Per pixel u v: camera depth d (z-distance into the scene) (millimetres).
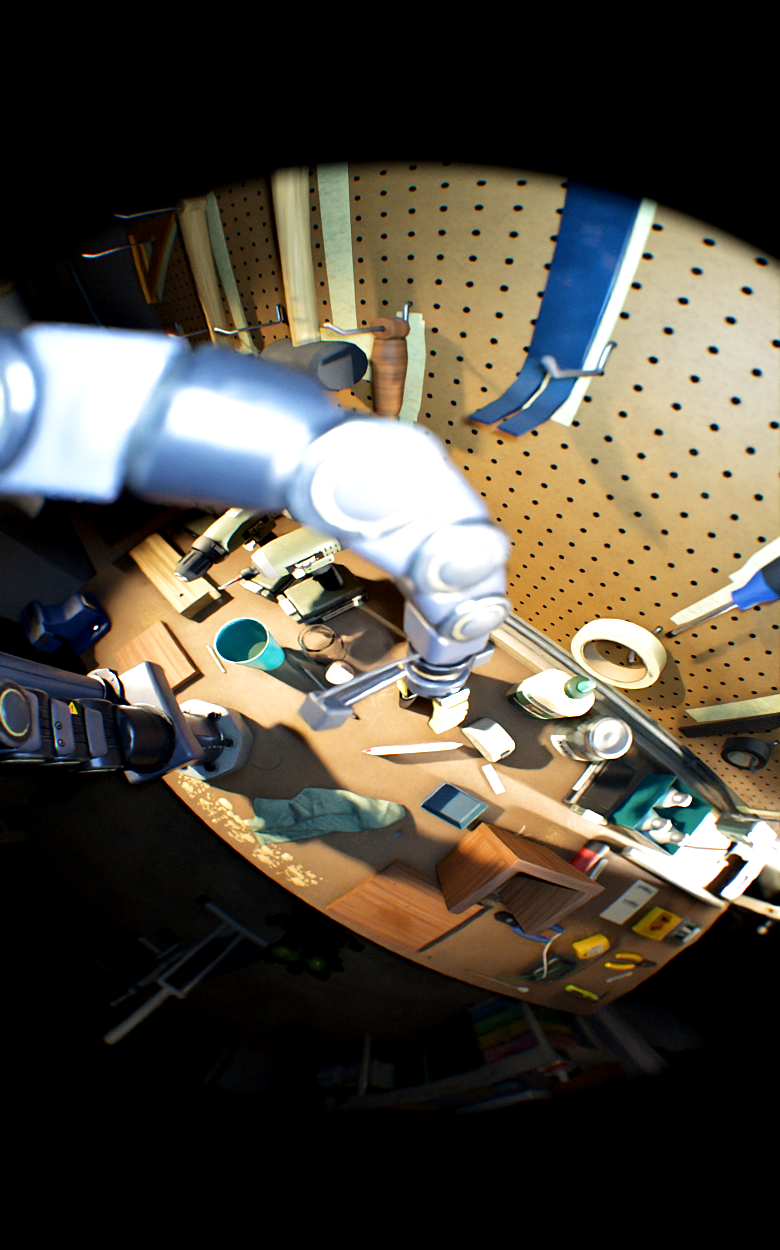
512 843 379
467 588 144
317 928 776
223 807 485
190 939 913
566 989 294
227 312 198
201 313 209
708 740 332
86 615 572
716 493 141
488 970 347
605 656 384
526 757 526
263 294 156
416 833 477
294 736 538
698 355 73
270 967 879
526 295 91
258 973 850
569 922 390
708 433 113
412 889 422
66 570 1160
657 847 381
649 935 338
